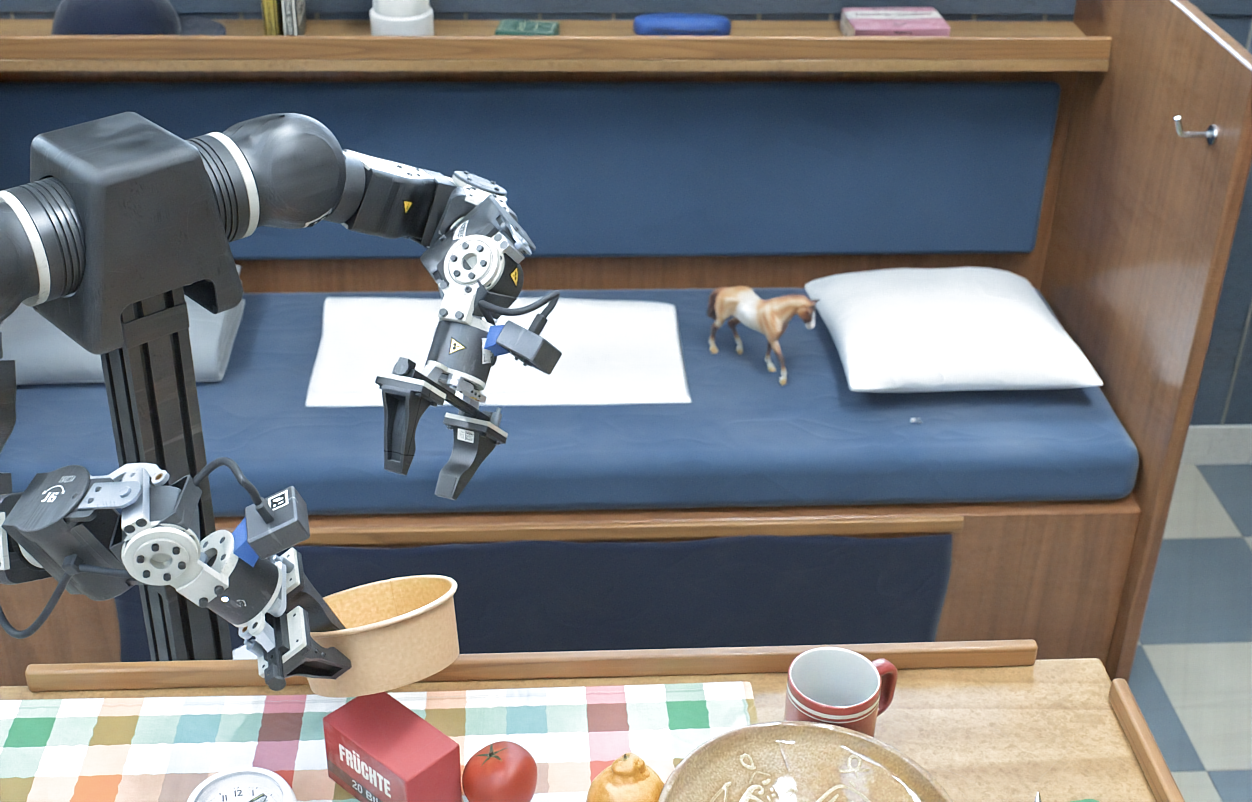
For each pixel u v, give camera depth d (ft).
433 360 4.584
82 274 4.384
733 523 7.906
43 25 8.526
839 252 9.291
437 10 8.722
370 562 7.828
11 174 8.708
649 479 7.819
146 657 8.016
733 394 8.331
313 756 4.708
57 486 4.006
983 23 8.934
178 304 4.704
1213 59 7.179
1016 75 8.909
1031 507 8.083
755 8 8.835
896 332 8.257
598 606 8.061
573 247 9.156
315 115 8.653
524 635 8.124
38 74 8.537
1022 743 4.829
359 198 4.964
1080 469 7.964
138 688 4.936
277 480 7.687
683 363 8.578
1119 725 4.906
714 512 7.981
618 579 7.980
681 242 9.185
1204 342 7.438
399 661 4.296
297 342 8.693
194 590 3.930
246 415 8.042
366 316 8.695
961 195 9.152
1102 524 8.105
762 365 8.598
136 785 4.589
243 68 8.157
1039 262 9.519
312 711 4.872
